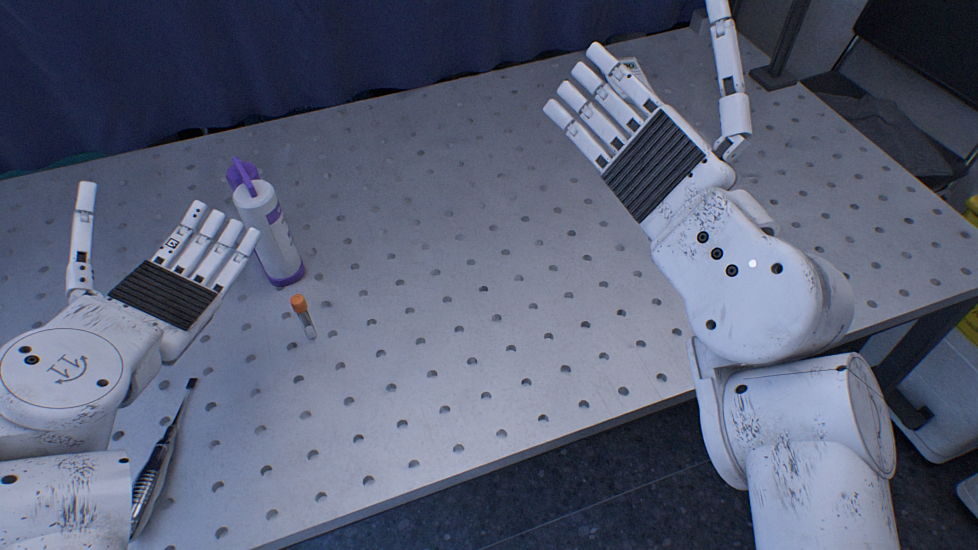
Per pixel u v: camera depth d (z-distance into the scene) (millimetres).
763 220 429
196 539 633
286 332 793
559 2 1133
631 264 853
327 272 855
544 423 718
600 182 959
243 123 1504
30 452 425
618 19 1209
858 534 342
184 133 1804
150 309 550
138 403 733
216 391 741
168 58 967
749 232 393
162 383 753
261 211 738
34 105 951
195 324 569
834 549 341
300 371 756
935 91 1586
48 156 1004
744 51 1184
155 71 980
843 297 415
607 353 763
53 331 449
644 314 799
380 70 1106
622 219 908
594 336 779
